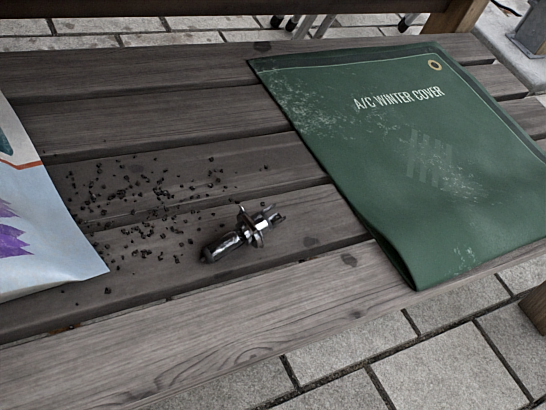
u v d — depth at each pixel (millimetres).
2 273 419
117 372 446
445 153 764
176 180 592
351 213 641
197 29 1261
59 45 1085
